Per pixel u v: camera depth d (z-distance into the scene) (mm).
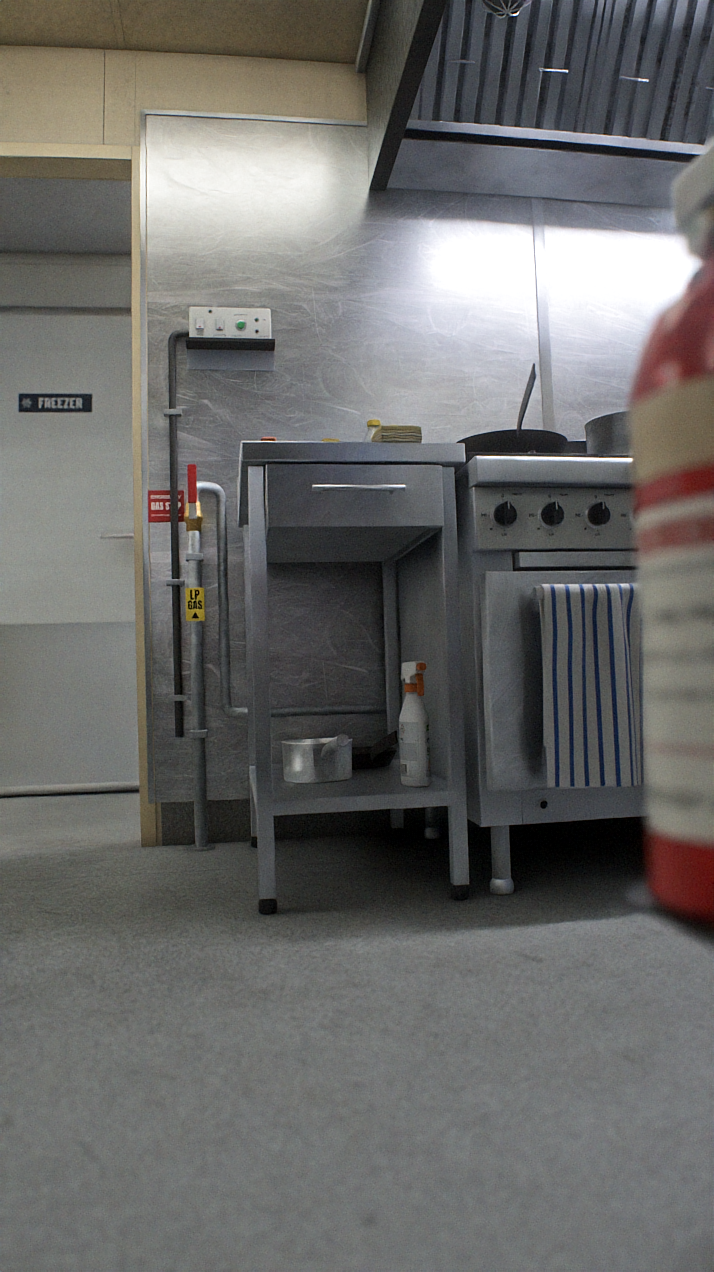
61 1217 705
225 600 2384
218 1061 1010
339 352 2502
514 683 1660
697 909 496
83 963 1379
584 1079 933
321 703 2445
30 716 3447
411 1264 639
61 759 3458
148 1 2266
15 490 3482
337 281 2513
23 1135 841
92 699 3489
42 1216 706
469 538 1720
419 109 2261
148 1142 828
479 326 2573
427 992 1216
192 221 2454
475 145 2340
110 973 1329
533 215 2614
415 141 2316
